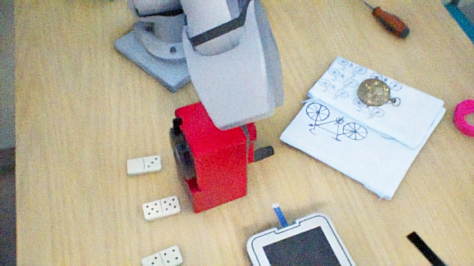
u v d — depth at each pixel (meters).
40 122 0.824
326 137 0.788
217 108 0.550
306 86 0.863
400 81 0.867
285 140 0.786
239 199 0.737
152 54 0.880
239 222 0.715
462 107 0.822
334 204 0.730
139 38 0.905
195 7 0.541
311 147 0.774
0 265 1.478
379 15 0.940
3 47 1.324
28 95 0.858
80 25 0.959
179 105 0.842
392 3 0.986
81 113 0.834
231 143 0.637
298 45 0.921
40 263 0.683
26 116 0.831
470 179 0.752
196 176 0.664
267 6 0.985
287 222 0.715
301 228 0.680
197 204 0.704
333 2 0.989
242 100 0.542
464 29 1.372
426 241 0.696
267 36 0.572
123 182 0.756
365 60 0.897
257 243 0.668
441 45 0.917
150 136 0.805
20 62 0.904
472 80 0.867
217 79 0.545
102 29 0.951
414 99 0.823
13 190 1.625
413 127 0.791
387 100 0.813
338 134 0.794
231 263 0.680
